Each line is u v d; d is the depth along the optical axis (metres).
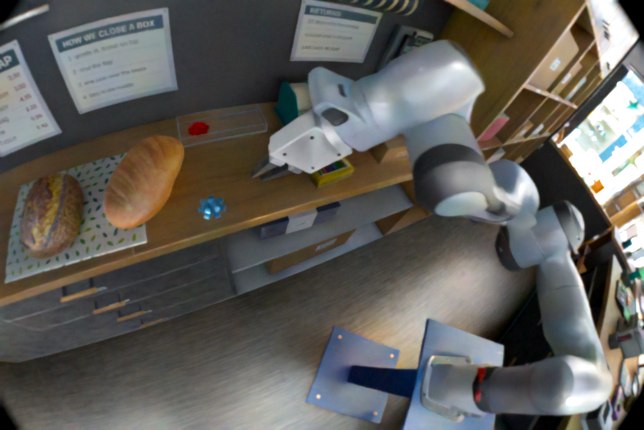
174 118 0.672
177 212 0.525
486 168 0.235
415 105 0.243
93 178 0.503
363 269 1.566
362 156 0.771
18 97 0.320
